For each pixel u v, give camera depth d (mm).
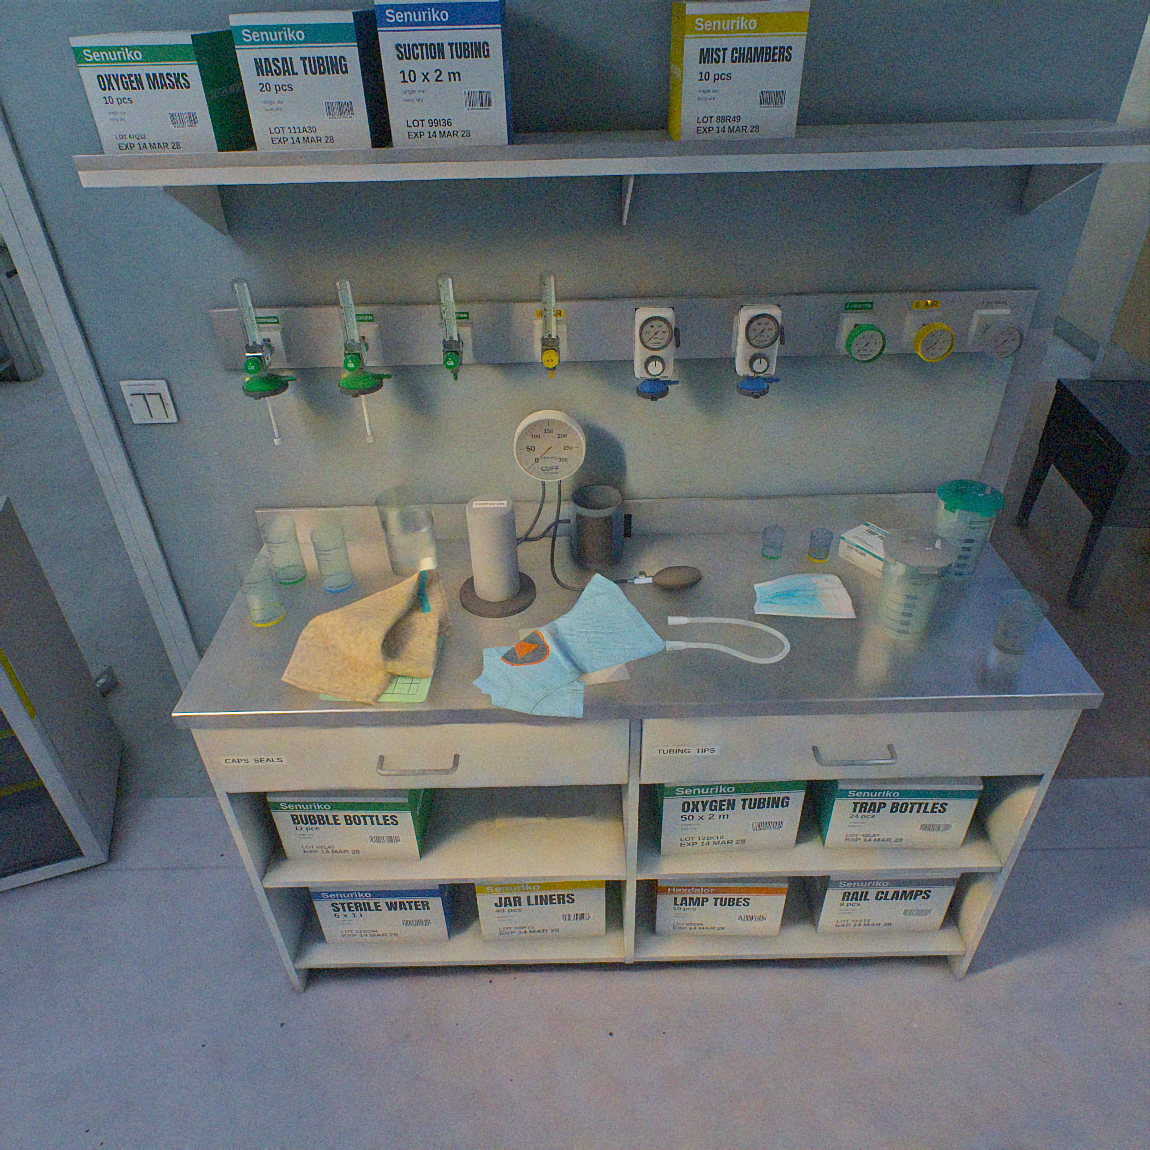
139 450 1662
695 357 1545
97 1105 1693
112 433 1627
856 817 1631
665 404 1617
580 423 1638
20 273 1453
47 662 2039
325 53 1103
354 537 1767
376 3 1071
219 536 1778
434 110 1141
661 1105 1671
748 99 1138
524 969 1908
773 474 1707
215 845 2205
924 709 1366
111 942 1984
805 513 1744
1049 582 3081
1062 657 1425
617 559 1677
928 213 1423
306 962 1819
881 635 1482
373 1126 1651
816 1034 1777
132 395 1580
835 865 1653
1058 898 2027
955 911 1858
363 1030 1804
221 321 1499
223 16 1255
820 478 1713
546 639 1459
